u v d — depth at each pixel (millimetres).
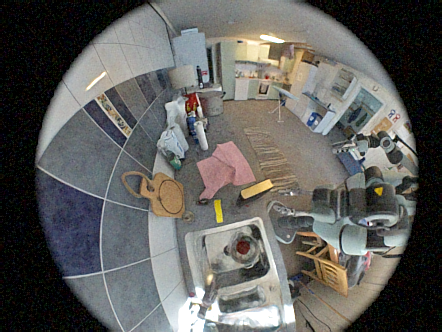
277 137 2187
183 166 714
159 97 529
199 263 421
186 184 643
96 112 115
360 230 166
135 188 288
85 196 98
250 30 831
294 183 1591
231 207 566
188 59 1030
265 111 2859
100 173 151
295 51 1567
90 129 109
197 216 544
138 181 312
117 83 158
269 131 2296
